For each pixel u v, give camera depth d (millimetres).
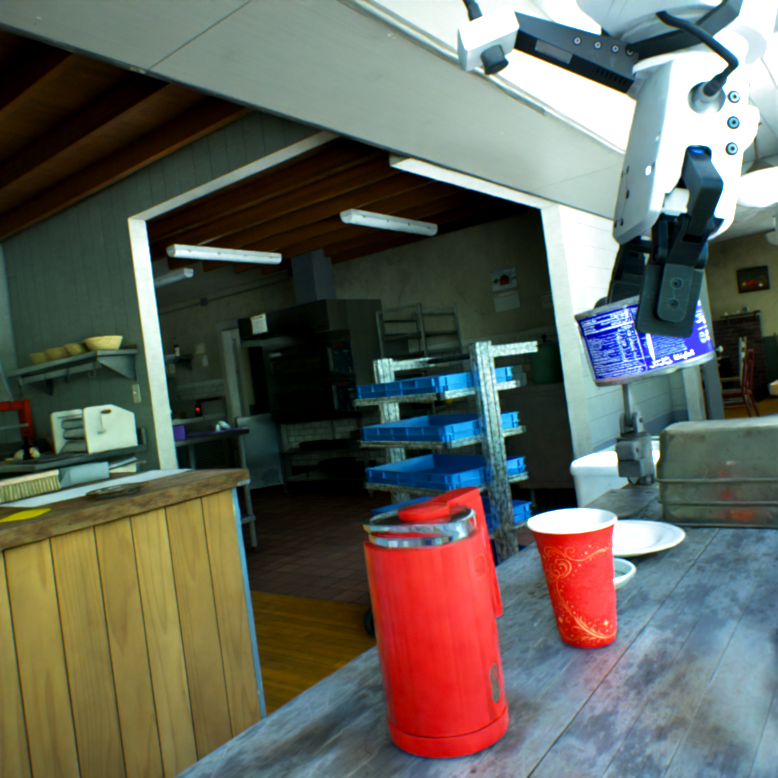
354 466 6609
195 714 1804
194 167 3726
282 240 6122
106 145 3603
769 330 10758
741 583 700
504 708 479
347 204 5106
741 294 10961
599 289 4512
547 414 4858
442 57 1969
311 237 5913
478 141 2757
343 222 5670
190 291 8747
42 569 1533
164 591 1771
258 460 7862
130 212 4129
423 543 459
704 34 365
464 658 457
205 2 1540
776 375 10746
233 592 1946
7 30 1540
